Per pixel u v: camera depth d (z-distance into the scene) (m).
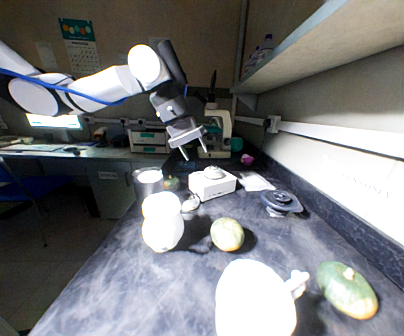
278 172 0.659
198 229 0.357
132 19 1.315
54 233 1.331
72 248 1.199
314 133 0.452
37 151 1.242
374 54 0.313
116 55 1.415
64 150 1.265
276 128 0.689
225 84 1.542
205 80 1.522
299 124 0.524
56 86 0.299
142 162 1.209
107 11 1.289
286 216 0.419
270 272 0.180
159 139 1.267
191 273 0.259
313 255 0.304
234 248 0.276
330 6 0.198
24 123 1.625
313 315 0.212
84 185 1.954
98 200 1.342
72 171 1.803
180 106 0.366
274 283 0.175
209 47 1.413
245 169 0.762
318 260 0.294
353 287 0.205
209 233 0.347
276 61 0.379
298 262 0.288
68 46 1.375
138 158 1.188
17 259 1.094
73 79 0.376
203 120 1.673
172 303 0.218
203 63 1.463
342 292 0.206
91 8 1.278
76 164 1.769
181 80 0.353
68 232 1.348
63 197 1.859
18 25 1.307
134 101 1.573
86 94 0.335
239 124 1.485
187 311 0.210
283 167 0.620
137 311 0.207
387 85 0.289
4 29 1.314
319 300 0.230
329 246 0.328
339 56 0.330
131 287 0.235
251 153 1.035
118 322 0.196
